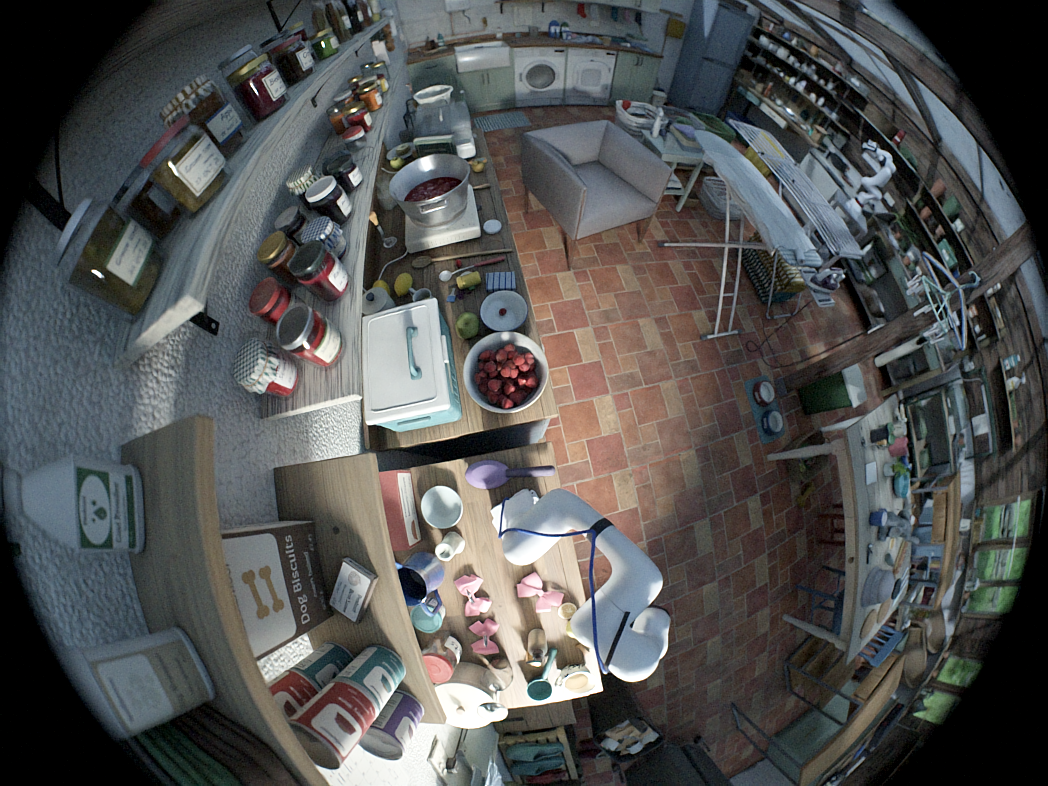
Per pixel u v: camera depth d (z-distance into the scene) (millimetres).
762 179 1142
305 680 212
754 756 791
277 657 242
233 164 177
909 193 817
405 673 317
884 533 698
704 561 1481
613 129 1510
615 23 1784
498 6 1553
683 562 1491
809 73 1061
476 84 2298
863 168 1277
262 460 386
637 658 305
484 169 1125
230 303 345
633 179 1591
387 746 193
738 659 1239
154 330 128
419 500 781
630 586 379
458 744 524
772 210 1067
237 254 354
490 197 1066
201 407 272
